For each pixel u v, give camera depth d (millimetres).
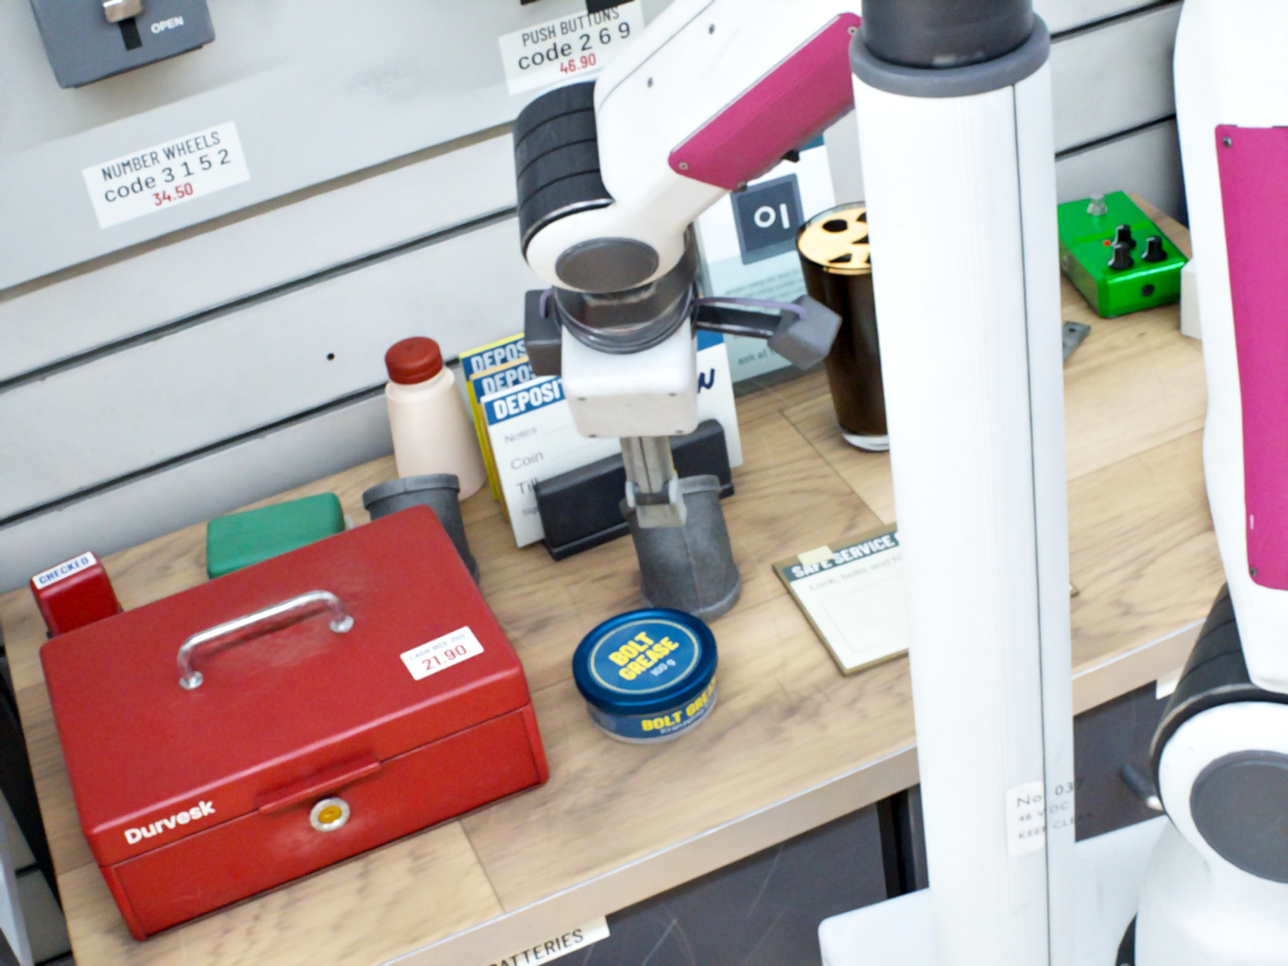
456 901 1043
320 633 1101
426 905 1044
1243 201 636
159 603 1146
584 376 904
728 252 1354
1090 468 1264
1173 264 1387
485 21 1252
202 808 1015
